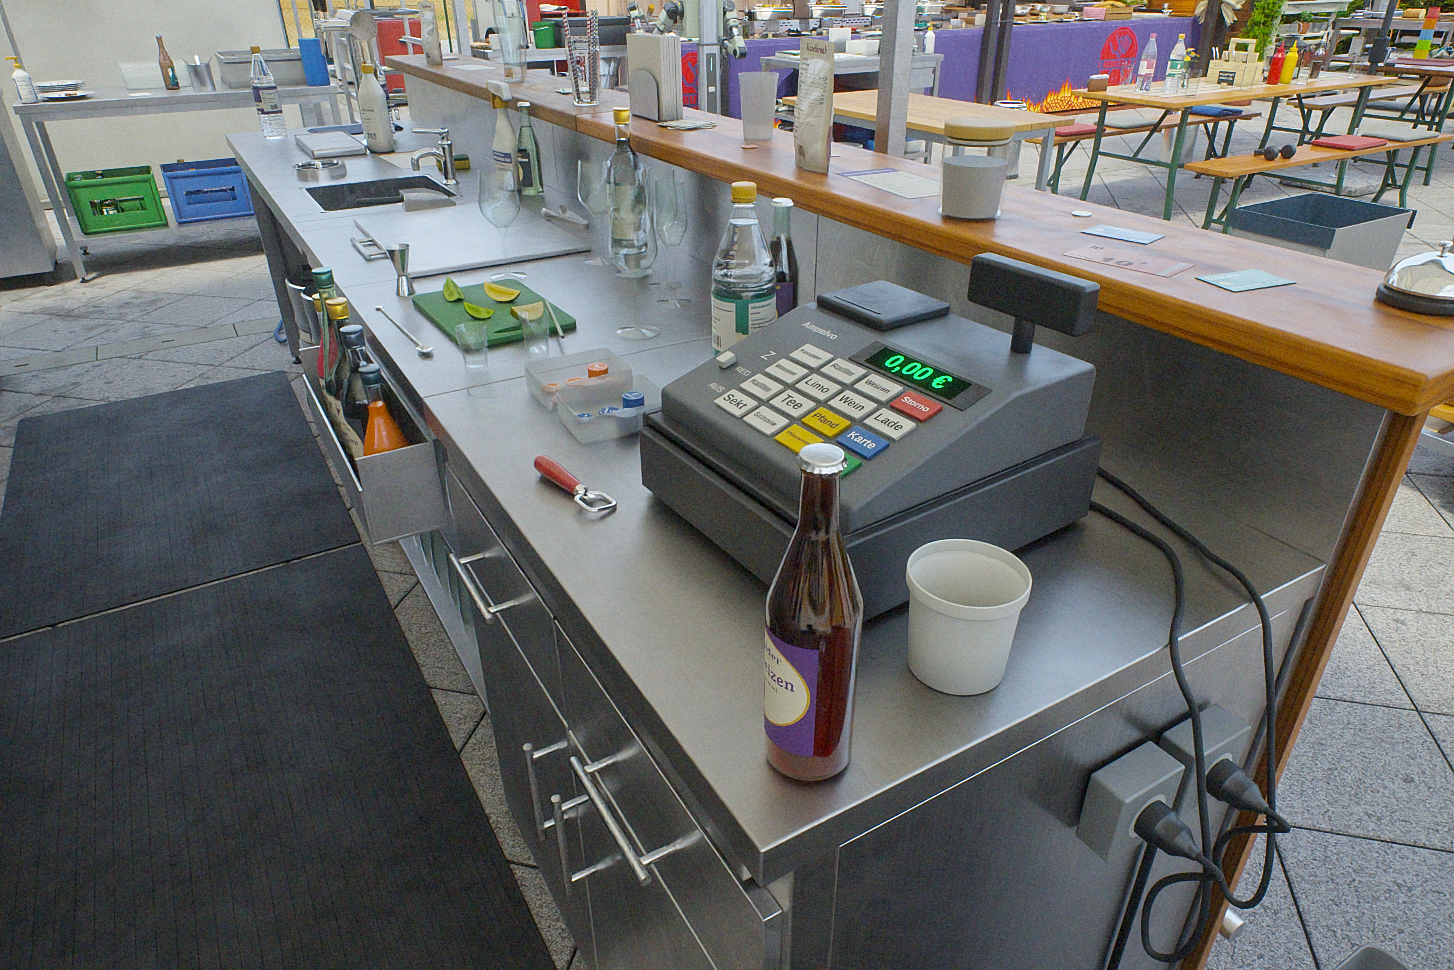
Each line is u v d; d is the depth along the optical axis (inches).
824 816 26.03
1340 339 33.03
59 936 61.72
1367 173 279.21
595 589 35.56
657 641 32.80
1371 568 98.20
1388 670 84.07
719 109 280.54
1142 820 33.15
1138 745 34.87
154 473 118.28
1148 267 40.88
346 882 65.14
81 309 176.31
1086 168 288.64
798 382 37.51
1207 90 211.18
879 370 36.65
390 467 54.01
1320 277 39.48
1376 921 62.17
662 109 78.93
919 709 29.72
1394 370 30.93
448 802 71.29
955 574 31.83
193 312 174.22
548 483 42.87
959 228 47.21
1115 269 40.73
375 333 60.61
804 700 25.33
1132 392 42.57
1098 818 33.64
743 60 306.05
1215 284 38.57
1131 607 34.32
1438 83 309.18
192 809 70.96
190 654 87.00
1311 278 39.37
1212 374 38.89
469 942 61.12
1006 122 47.03
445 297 64.97
